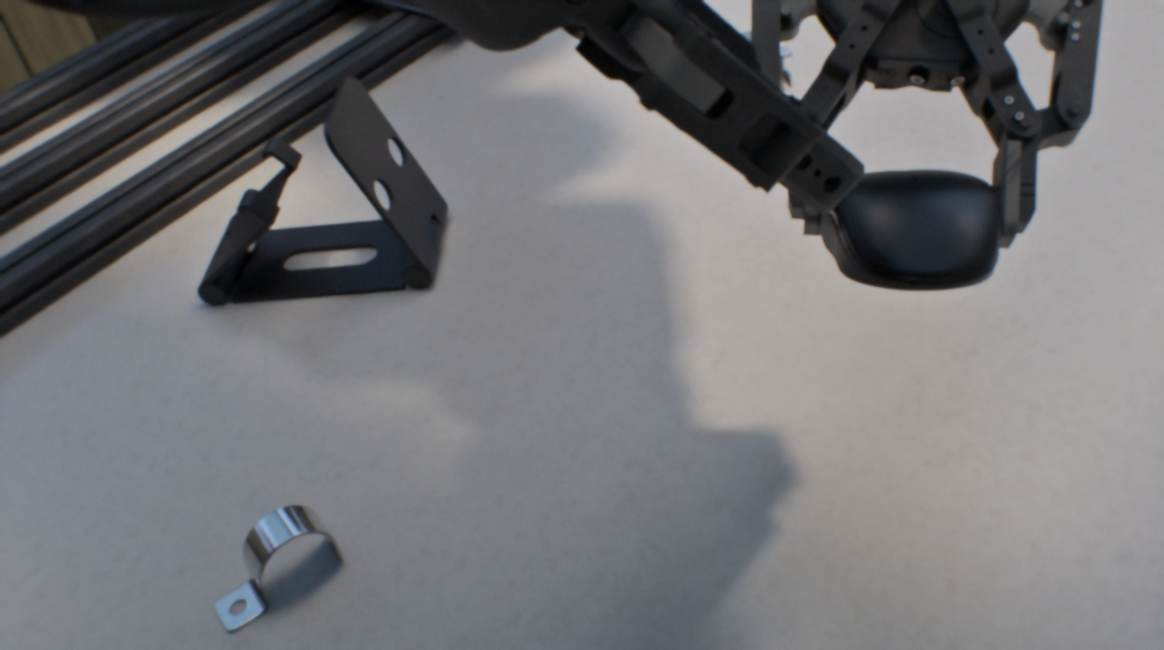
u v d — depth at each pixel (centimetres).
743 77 30.8
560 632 48.0
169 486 57.8
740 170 32.7
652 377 58.7
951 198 41.6
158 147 84.2
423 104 83.4
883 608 46.7
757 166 33.0
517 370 60.5
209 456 59.0
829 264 63.4
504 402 58.9
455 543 52.4
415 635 49.0
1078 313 57.8
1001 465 51.3
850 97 46.6
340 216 73.9
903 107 74.2
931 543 48.8
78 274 71.8
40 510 57.8
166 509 56.6
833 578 48.1
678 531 51.1
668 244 66.8
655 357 59.8
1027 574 47.0
